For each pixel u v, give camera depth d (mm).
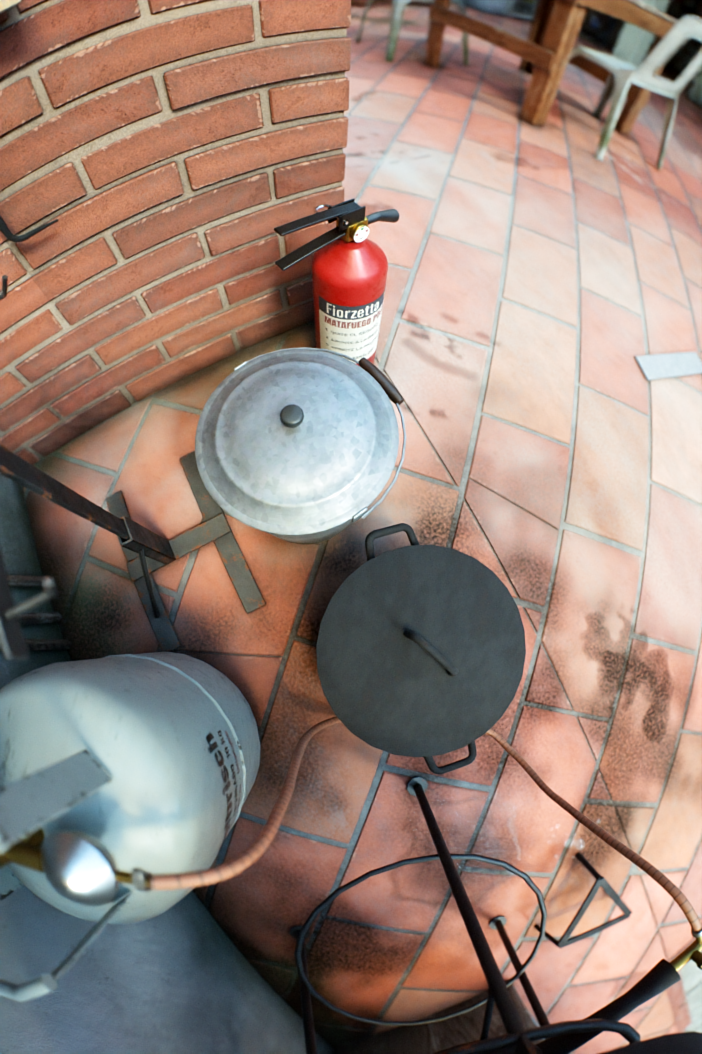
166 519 791
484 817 668
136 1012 277
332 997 549
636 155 1263
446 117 1204
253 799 672
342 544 787
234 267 651
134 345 697
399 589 566
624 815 655
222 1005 410
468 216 1018
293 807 670
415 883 632
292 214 592
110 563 769
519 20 2134
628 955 545
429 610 555
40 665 616
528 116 1211
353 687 536
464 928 600
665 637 748
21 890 296
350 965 577
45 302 497
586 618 758
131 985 314
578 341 920
